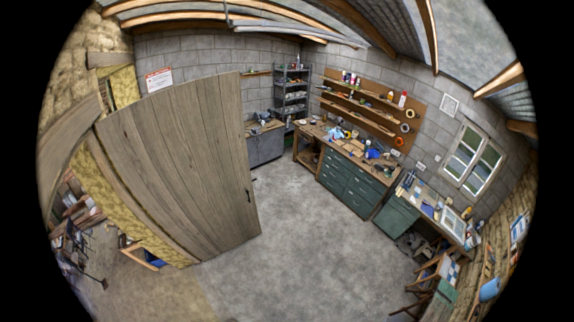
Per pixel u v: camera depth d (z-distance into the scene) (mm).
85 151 373
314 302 1356
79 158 339
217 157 1053
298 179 2943
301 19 1151
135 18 537
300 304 1340
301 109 3203
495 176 691
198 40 1590
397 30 797
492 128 645
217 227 1443
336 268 1703
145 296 947
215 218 1357
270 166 3181
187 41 1497
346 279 1569
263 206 2458
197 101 764
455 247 961
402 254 1723
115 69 806
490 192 761
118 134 510
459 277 714
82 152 354
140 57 1160
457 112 1058
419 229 1934
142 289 1009
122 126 513
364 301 1287
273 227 2182
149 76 1411
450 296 518
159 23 1018
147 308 810
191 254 1470
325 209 2450
